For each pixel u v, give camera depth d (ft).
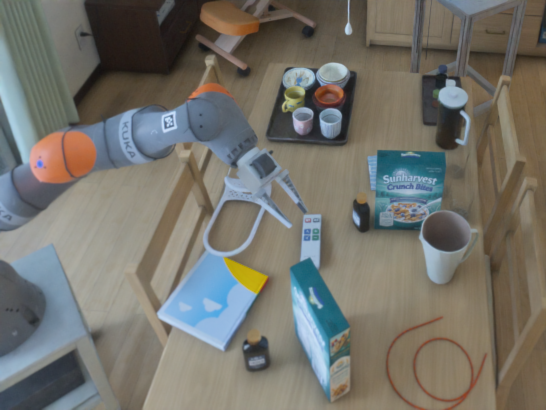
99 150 4.732
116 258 8.491
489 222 7.102
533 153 10.461
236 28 11.374
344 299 5.551
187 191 6.342
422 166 5.658
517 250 8.852
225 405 4.781
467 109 7.739
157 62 11.651
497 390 5.944
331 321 4.380
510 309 8.096
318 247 5.910
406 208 5.999
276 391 4.880
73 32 10.727
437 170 5.687
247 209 6.332
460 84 8.036
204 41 12.194
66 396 6.358
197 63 12.131
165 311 5.325
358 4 14.167
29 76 9.035
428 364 5.102
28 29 8.924
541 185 9.880
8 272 5.577
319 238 5.995
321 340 4.473
